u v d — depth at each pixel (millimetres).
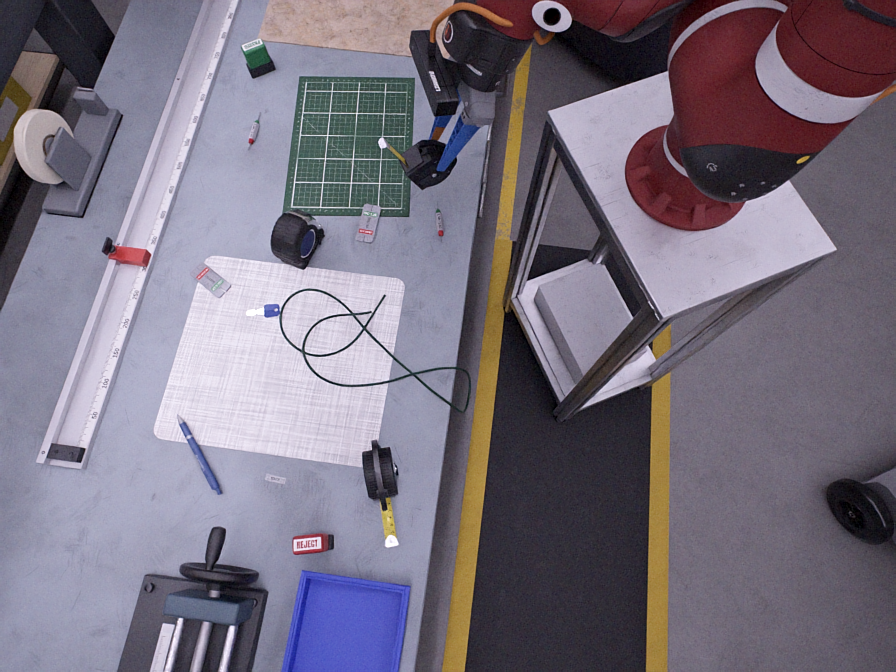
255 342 908
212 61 1077
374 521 821
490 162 2083
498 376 1813
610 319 1606
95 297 934
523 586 1614
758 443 1754
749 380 1818
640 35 648
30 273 948
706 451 1746
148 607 765
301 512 825
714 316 1259
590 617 1589
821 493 1706
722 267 923
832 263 1952
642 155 980
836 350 1851
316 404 875
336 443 856
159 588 773
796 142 520
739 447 1750
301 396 879
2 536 815
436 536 1666
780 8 598
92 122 1022
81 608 785
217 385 885
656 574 1624
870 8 404
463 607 1597
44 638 773
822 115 487
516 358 1831
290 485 838
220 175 1010
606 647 1564
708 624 1592
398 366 896
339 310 925
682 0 599
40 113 890
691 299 905
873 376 1822
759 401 1796
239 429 863
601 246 1671
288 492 834
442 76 707
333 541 807
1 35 1116
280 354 901
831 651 1570
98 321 904
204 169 1014
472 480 1709
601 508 1682
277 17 1124
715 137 576
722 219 940
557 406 1679
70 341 910
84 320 921
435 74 707
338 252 961
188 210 987
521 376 1812
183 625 725
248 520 822
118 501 830
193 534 816
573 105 1027
